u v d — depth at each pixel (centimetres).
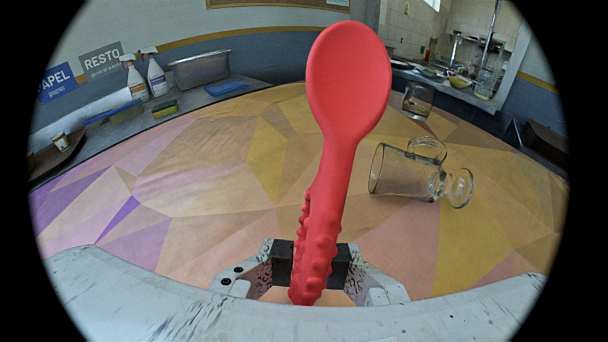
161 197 25.9
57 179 29.0
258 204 25.3
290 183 28.3
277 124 42.9
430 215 22.7
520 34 51.0
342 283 7.5
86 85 57.4
